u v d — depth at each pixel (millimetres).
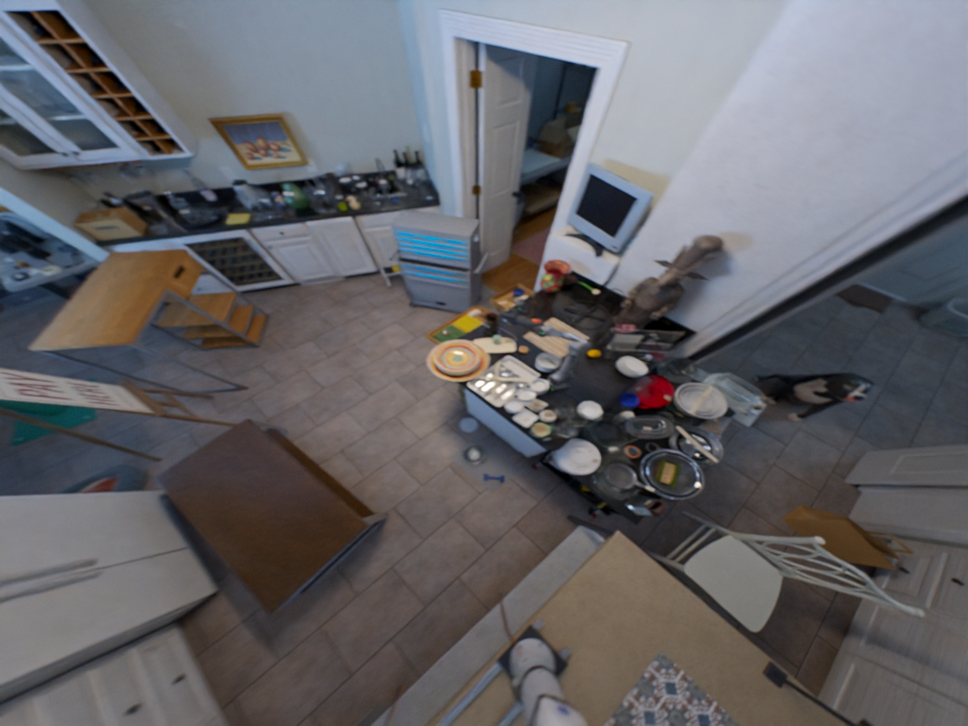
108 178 2301
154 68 1843
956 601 1458
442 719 1012
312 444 2294
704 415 1778
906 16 690
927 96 744
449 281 2544
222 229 2384
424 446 2293
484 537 1963
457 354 1635
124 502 1761
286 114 2197
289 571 1514
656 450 1714
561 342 1775
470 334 1804
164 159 2274
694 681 1071
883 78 765
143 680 1351
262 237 2554
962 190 814
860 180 912
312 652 1653
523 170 3204
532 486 2140
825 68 810
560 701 806
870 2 706
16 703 1070
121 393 1769
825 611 1769
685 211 1289
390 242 2925
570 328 1836
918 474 1842
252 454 1836
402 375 2640
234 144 2273
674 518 2034
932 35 687
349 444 2296
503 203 2684
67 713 1121
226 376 2620
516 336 1799
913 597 1579
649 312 1623
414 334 2896
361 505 1924
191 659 1544
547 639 1130
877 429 2398
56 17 1528
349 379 2613
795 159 968
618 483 1537
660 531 1990
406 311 3060
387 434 2343
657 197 1464
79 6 1535
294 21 1801
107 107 1808
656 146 1315
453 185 2383
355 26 1877
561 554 1734
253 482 1747
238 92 2029
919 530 1715
